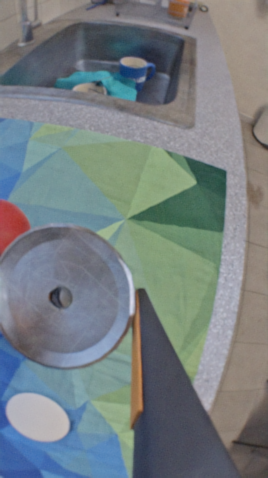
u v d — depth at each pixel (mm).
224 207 285
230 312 232
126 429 171
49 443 153
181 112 351
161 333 79
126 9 674
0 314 98
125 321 96
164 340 75
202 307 233
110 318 99
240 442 674
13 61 413
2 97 352
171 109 352
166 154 311
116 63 695
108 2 747
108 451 155
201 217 276
